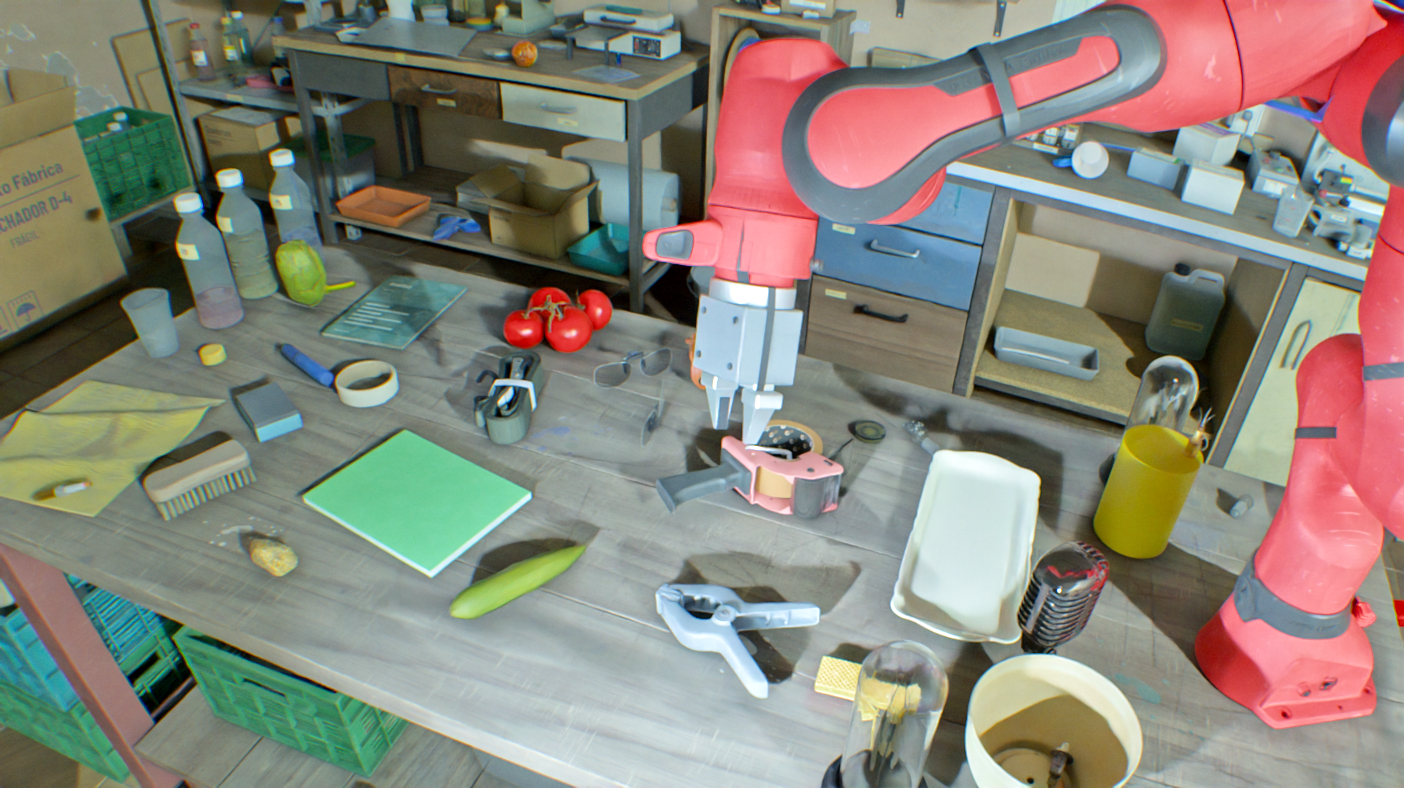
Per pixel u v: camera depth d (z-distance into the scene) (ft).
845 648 3.236
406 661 2.951
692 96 8.952
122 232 9.710
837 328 8.374
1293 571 2.912
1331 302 6.857
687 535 3.590
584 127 8.061
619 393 4.286
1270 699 3.140
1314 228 6.910
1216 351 8.780
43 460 3.410
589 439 3.990
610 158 10.341
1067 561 2.739
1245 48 1.844
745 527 3.664
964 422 4.416
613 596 3.296
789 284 2.337
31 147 7.811
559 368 4.395
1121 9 1.782
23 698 4.734
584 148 10.355
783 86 2.103
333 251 5.125
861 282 8.024
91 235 8.704
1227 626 3.229
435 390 4.149
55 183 8.155
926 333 8.137
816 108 1.838
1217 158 7.771
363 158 10.659
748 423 2.388
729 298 2.285
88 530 3.200
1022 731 2.947
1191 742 3.066
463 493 3.569
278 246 10.362
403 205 9.984
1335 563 2.811
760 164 2.157
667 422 4.150
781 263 2.238
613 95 7.764
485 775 4.679
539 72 7.880
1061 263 9.549
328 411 3.938
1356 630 3.158
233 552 3.217
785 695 3.046
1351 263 6.555
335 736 4.440
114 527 3.230
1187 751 3.034
